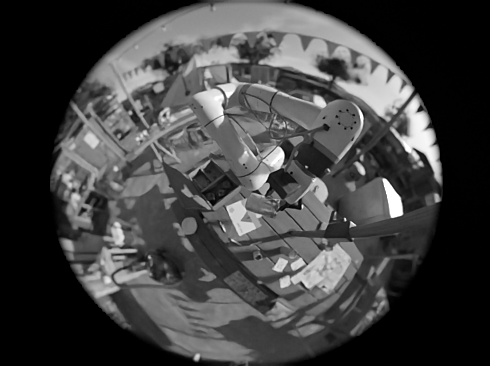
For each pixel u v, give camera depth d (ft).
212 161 2.345
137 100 8.257
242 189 2.263
